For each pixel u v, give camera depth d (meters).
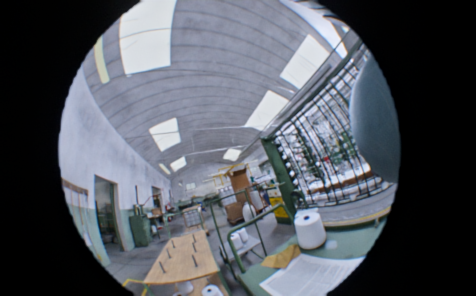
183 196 10.209
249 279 0.293
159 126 4.063
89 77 0.688
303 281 0.163
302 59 2.949
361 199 0.915
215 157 11.778
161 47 1.737
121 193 2.192
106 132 1.842
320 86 1.463
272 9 1.414
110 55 0.863
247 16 1.701
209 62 2.892
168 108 3.646
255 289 0.218
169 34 1.548
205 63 2.870
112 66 1.118
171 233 3.269
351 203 1.077
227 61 3.070
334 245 0.246
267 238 1.585
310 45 2.327
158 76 2.377
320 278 0.127
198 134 6.628
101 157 1.581
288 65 3.330
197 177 11.648
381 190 0.536
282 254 0.382
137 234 2.009
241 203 3.408
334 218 1.093
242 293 0.523
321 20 0.833
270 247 1.277
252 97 4.903
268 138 3.296
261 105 5.409
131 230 2.008
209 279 0.694
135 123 2.929
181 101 3.775
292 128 5.782
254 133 7.650
